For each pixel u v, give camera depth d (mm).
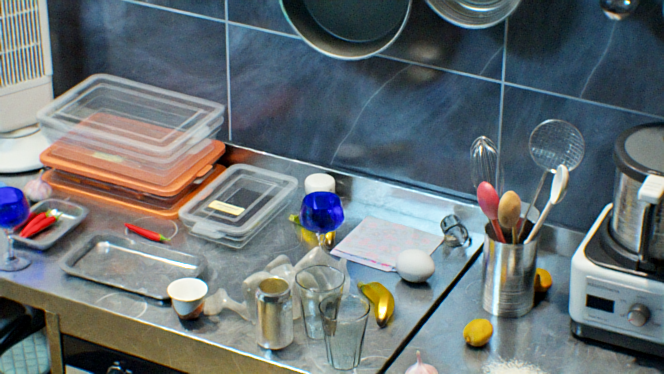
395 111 3231
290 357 2879
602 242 2871
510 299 2968
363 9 3058
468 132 3174
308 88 3304
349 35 3088
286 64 3303
